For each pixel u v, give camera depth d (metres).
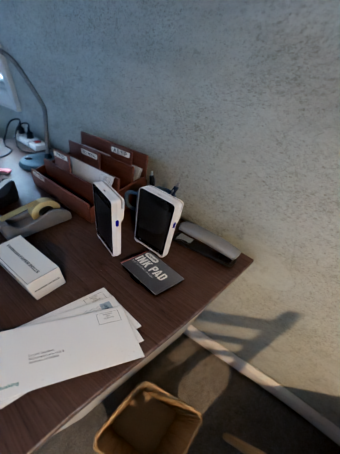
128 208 0.588
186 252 0.493
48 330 0.308
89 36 0.453
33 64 0.647
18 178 0.632
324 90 0.268
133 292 0.395
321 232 0.389
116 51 0.433
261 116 0.343
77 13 0.438
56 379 0.257
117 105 0.527
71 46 0.503
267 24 0.264
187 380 0.860
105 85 0.511
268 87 0.309
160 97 0.439
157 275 0.416
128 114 0.522
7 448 0.205
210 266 0.471
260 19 0.265
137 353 0.304
